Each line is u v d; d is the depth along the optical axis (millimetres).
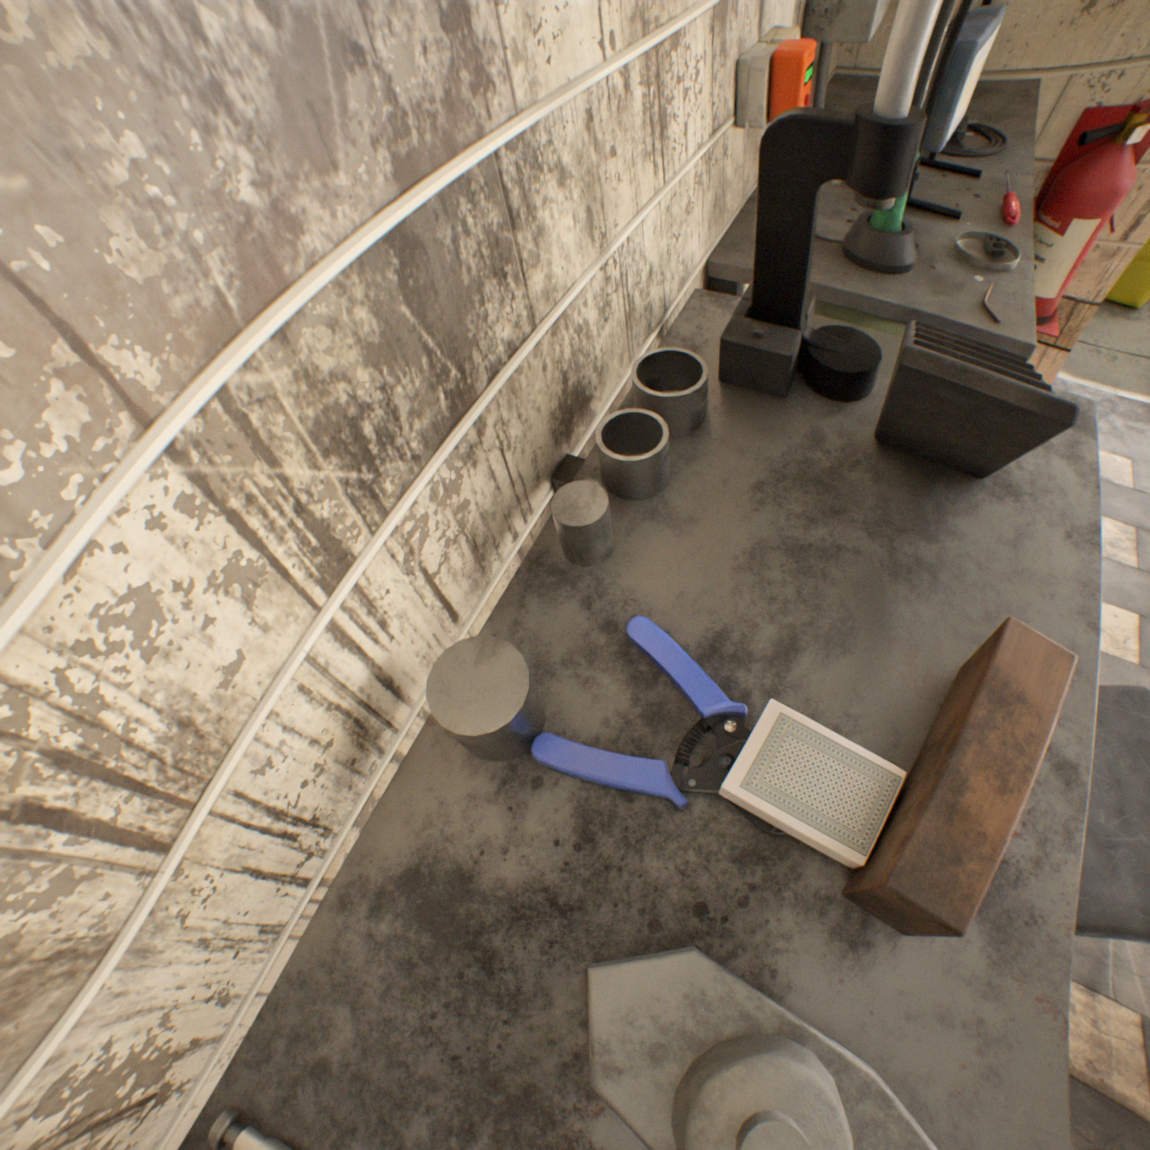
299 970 319
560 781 366
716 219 674
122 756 215
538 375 433
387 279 270
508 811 360
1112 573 1258
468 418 375
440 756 384
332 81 194
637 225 489
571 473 506
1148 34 864
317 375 255
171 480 205
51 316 145
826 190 759
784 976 288
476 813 362
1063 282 1085
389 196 248
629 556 442
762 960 294
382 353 287
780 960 293
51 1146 233
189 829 260
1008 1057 247
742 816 339
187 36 149
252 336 216
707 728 360
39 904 193
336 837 385
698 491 464
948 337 362
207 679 250
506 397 406
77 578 179
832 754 322
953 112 613
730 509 451
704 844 334
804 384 509
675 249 588
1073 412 250
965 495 428
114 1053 246
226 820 283
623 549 446
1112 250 1082
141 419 185
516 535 489
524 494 478
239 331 209
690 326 570
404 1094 277
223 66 160
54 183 135
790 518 440
